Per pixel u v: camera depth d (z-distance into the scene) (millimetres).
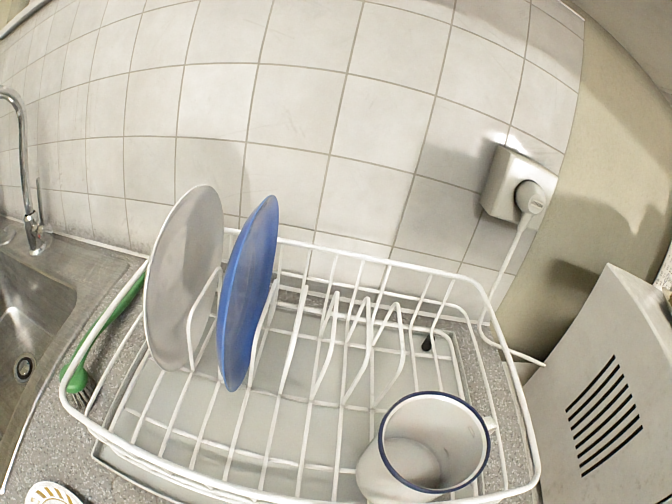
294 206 388
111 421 216
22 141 245
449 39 256
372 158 348
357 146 342
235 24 259
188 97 312
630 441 140
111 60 264
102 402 231
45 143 325
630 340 204
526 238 383
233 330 260
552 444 281
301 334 358
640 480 90
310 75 298
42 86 254
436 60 274
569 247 392
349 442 275
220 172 367
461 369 369
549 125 291
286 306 390
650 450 101
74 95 285
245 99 315
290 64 291
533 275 427
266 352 353
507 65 260
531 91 272
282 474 233
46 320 401
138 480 177
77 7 175
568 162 321
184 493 187
